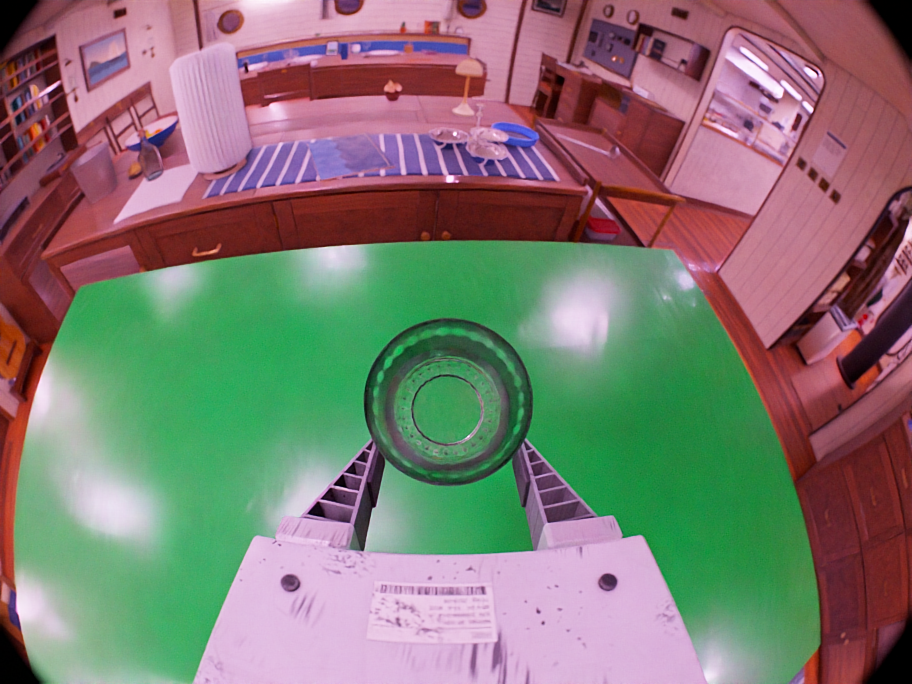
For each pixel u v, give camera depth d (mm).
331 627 69
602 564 88
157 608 301
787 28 764
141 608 289
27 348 1069
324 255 771
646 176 1355
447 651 65
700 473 553
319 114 1212
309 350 622
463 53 3323
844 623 534
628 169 1360
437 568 90
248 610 68
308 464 502
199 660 272
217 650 52
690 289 877
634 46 2443
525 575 87
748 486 537
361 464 151
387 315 689
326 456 515
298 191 848
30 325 1100
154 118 2497
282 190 843
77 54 889
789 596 370
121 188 854
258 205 851
